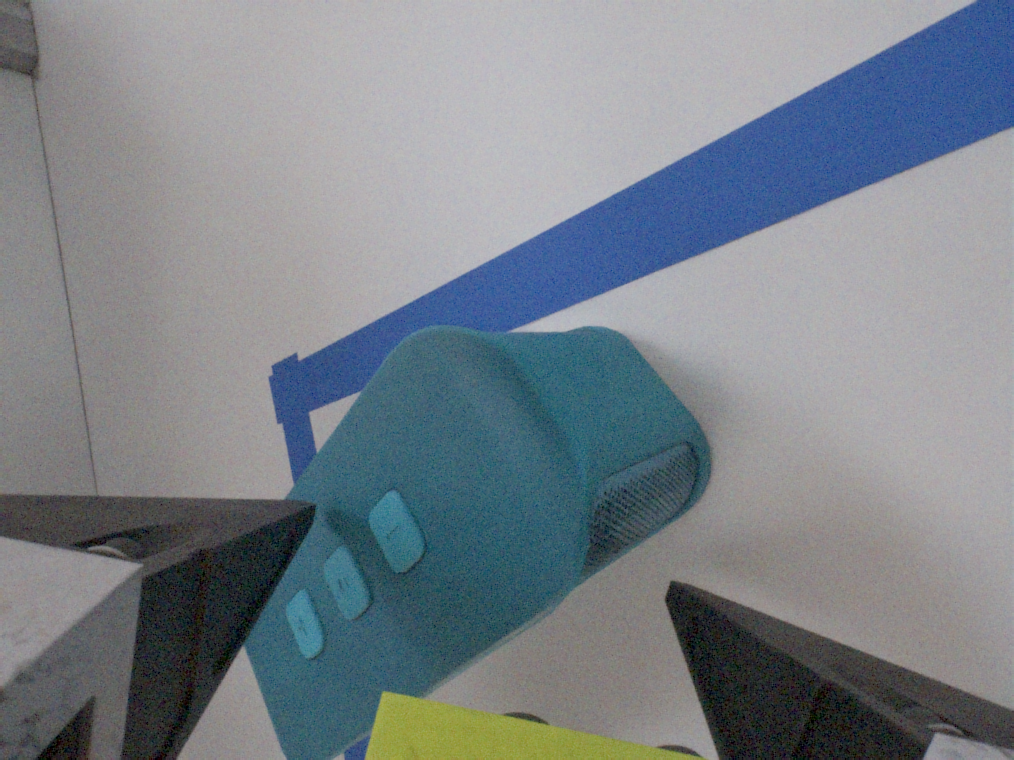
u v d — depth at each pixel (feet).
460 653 0.311
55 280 1.436
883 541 0.347
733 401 0.398
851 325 0.351
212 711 1.007
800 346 0.369
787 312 0.373
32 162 1.471
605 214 0.453
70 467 1.354
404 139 0.603
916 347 0.331
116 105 1.143
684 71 0.408
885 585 0.347
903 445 0.337
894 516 0.342
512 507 0.281
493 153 0.526
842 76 0.346
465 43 0.540
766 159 0.375
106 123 1.186
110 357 1.260
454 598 0.312
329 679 0.398
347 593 0.373
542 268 0.496
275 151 0.770
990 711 0.238
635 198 0.436
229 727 0.965
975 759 0.171
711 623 0.325
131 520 0.236
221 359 0.912
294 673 0.429
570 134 0.471
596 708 0.487
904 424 0.336
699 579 0.422
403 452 0.333
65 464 1.349
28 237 1.418
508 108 0.511
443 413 0.309
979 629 0.321
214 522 0.264
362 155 0.650
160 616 0.189
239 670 0.930
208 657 0.243
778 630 0.302
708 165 0.399
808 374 0.367
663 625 0.442
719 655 0.309
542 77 0.486
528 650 0.532
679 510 0.403
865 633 0.356
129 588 0.165
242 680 0.925
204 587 0.225
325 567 0.389
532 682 0.531
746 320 0.390
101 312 1.282
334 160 0.685
